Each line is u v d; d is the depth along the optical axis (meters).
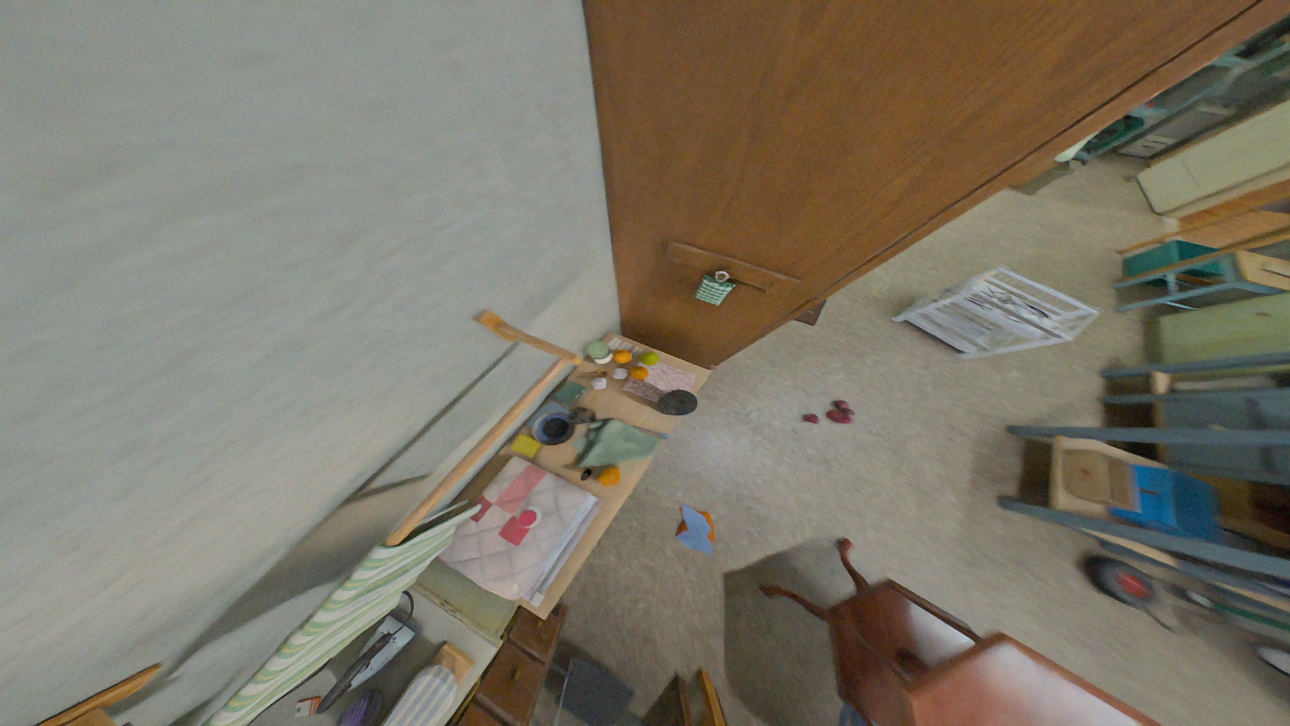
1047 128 0.201
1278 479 1.081
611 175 0.411
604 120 0.337
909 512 1.392
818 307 1.950
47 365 0.142
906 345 1.822
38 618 0.199
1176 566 1.138
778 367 1.753
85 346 0.147
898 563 1.298
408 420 0.399
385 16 0.162
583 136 0.342
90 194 0.125
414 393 0.375
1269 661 1.128
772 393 1.676
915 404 1.642
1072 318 1.486
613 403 0.867
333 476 0.347
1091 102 0.184
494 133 0.253
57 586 0.197
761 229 0.388
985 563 1.297
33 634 0.202
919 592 1.250
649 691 1.113
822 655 1.158
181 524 0.238
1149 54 0.161
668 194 0.400
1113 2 0.152
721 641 1.179
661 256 0.548
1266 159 1.995
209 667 0.374
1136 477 1.224
